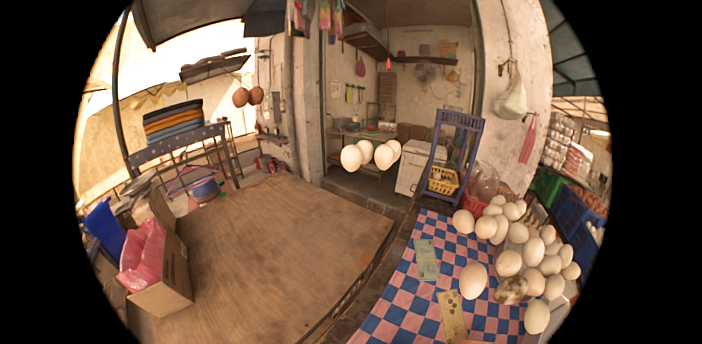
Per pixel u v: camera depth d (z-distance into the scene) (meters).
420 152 1.223
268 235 0.393
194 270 0.209
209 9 0.417
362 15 1.767
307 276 0.284
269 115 2.099
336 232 0.423
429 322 0.153
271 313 0.183
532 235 0.109
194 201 0.991
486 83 0.564
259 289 0.231
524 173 0.531
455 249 0.312
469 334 0.088
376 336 0.149
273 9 1.044
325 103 1.834
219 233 0.360
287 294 0.234
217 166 2.104
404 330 0.151
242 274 0.255
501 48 0.362
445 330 0.122
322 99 1.604
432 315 0.165
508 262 0.087
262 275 0.267
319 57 1.346
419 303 0.201
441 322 0.143
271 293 0.228
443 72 2.019
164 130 0.345
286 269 0.295
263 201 0.551
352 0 1.347
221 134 0.602
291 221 0.459
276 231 0.412
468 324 0.111
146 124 0.250
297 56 1.232
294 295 0.234
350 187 1.748
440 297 0.199
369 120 2.991
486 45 0.431
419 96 2.539
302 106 1.453
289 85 1.374
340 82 1.952
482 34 0.411
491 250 0.262
